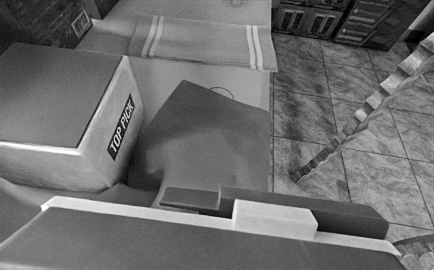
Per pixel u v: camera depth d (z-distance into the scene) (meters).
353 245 0.061
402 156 1.082
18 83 0.259
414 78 0.499
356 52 1.536
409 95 1.331
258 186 0.330
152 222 0.059
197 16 0.625
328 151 0.798
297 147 1.065
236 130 0.369
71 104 0.248
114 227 0.056
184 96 0.453
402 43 1.643
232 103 0.452
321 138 1.105
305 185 0.959
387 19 1.396
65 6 0.462
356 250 0.058
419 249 0.598
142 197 0.319
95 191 0.320
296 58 1.450
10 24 0.354
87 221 0.057
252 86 0.486
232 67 0.516
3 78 0.261
